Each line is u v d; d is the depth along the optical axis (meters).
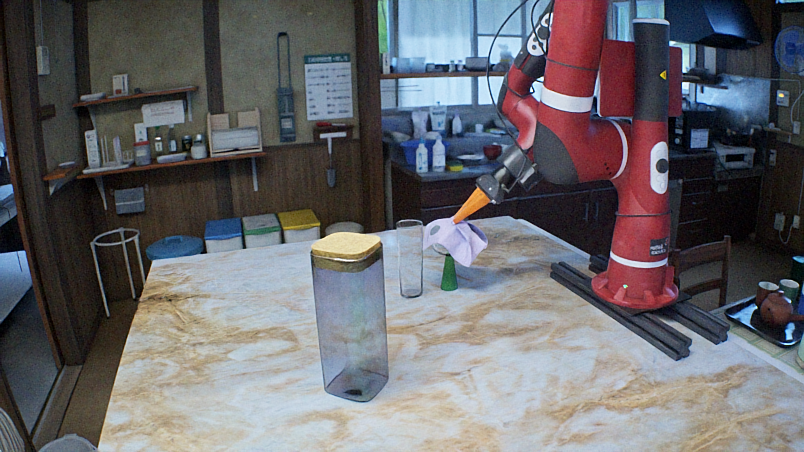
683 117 3.573
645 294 1.081
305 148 3.599
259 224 3.314
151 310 1.226
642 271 1.079
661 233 1.059
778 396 0.774
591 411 0.820
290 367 0.990
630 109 1.042
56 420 2.069
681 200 3.709
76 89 2.968
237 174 3.496
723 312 1.468
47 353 2.662
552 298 1.249
